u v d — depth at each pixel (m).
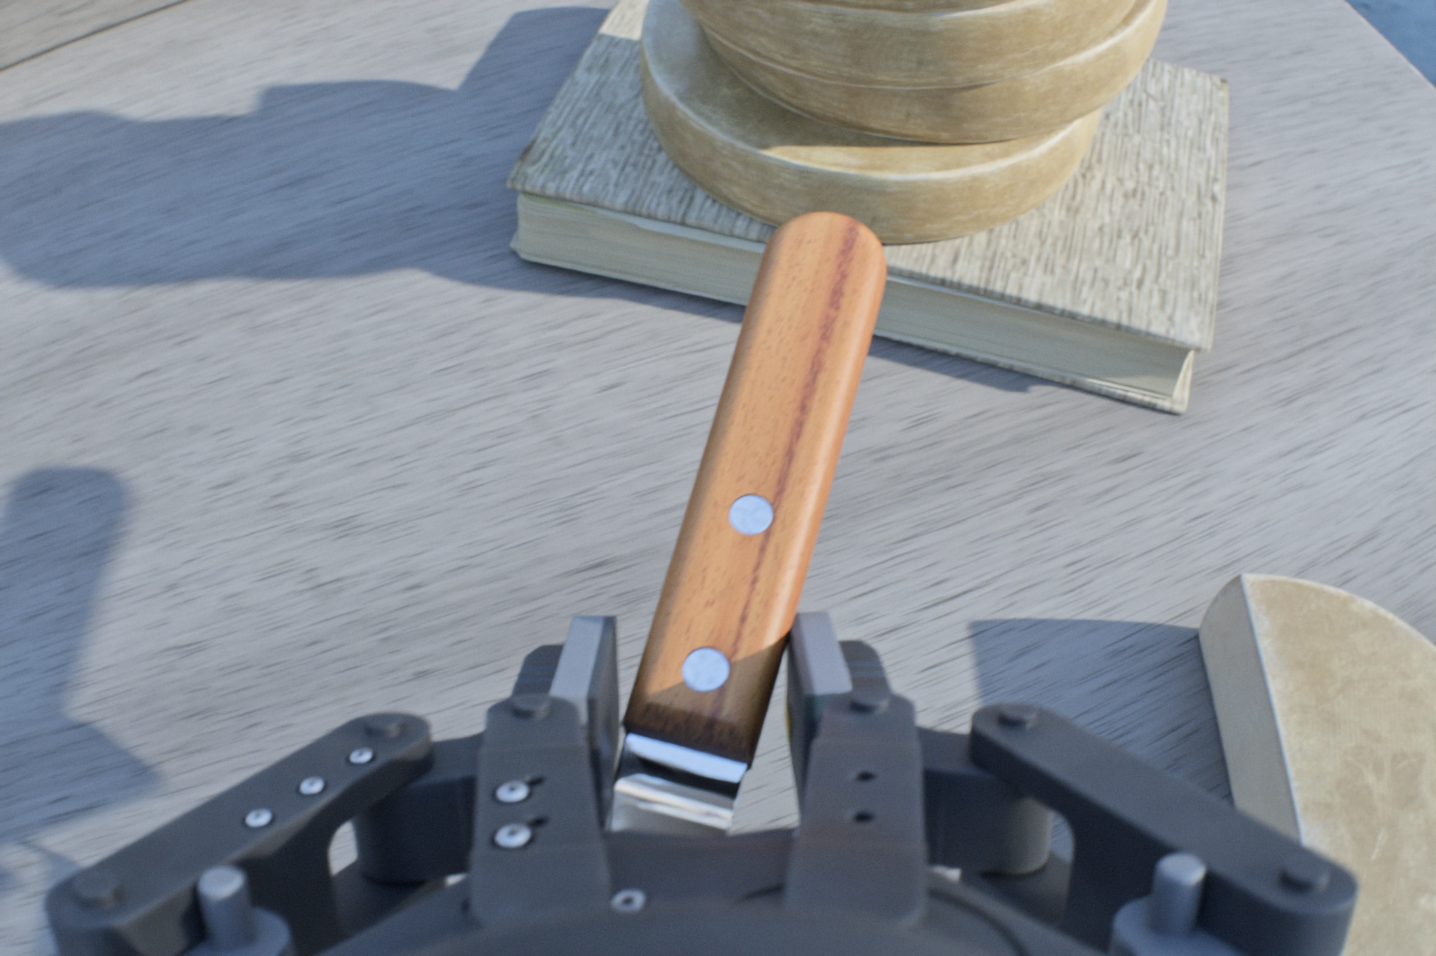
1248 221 0.375
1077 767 0.137
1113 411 0.333
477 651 0.295
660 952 0.062
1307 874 0.107
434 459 0.326
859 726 0.151
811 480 0.197
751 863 0.121
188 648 0.295
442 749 0.157
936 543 0.310
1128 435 0.328
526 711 0.154
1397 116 0.410
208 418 0.334
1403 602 0.297
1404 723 0.248
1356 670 0.256
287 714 0.285
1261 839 0.117
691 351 0.345
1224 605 0.277
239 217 0.379
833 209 0.320
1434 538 0.308
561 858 0.106
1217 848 0.116
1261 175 0.388
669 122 0.335
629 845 0.125
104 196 0.388
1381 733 0.247
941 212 0.319
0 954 0.248
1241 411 0.332
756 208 0.331
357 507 0.318
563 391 0.338
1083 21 0.277
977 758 0.149
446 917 0.111
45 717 0.283
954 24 0.268
